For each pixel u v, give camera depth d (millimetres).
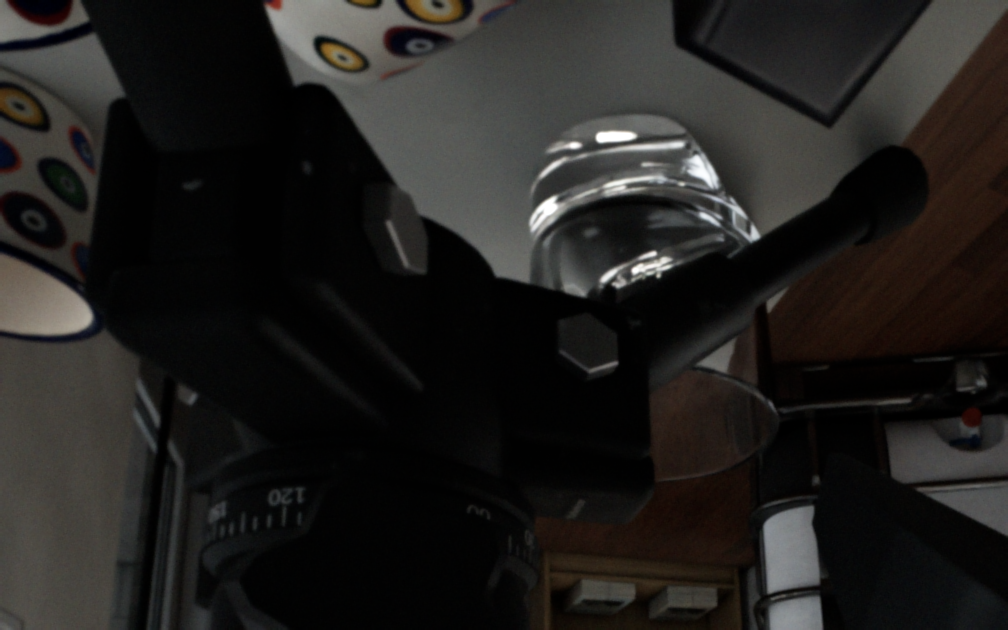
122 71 109
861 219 240
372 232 124
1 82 207
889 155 248
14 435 586
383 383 137
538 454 166
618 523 192
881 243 1330
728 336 209
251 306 107
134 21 104
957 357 1665
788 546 1634
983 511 1623
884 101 241
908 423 1708
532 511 164
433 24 163
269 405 126
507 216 275
